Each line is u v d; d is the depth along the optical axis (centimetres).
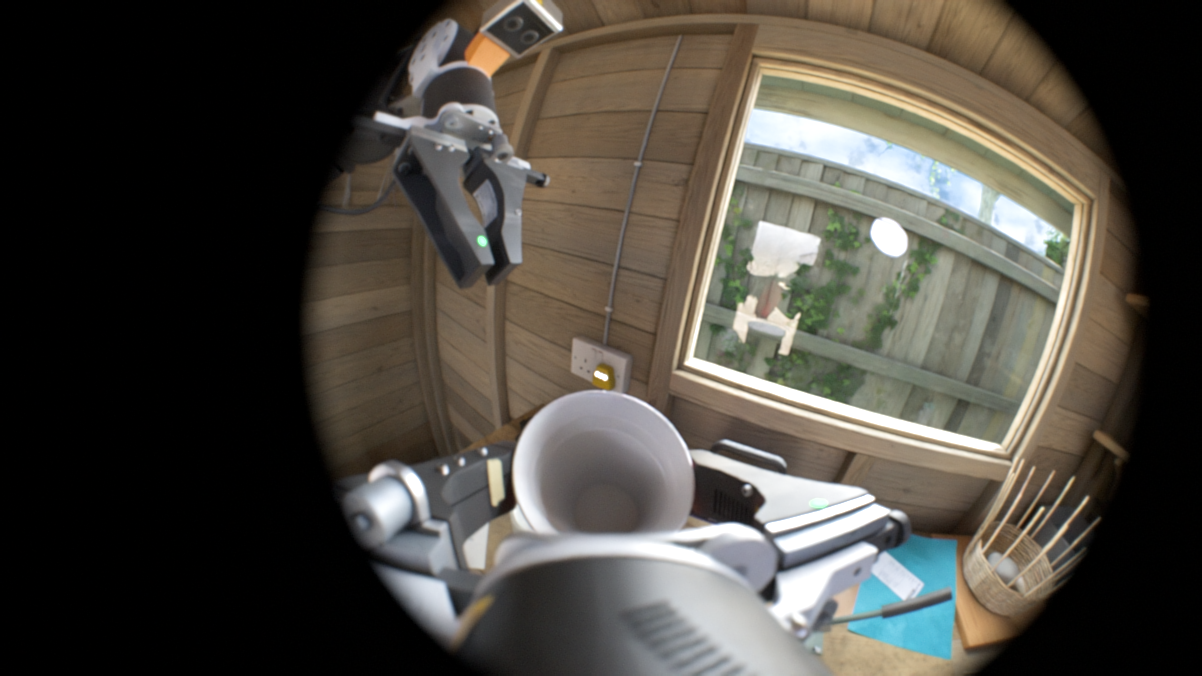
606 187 56.7
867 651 23.9
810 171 116.2
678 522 10.8
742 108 45.3
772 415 52.8
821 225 120.0
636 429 14.6
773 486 9.8
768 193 121.9
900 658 21.6
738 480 10.7
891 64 34.6
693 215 49.2
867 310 122.1
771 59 41.8
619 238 57.3
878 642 25.2
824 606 5.7
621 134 53.6
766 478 10.6
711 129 45.3
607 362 60.8
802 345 126.8
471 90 10.3
